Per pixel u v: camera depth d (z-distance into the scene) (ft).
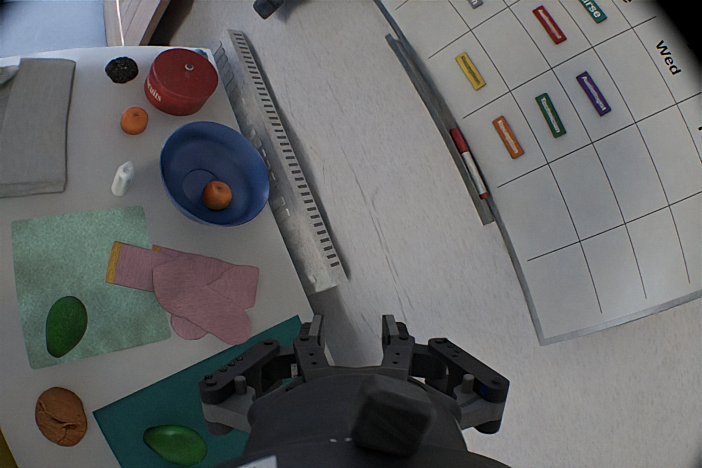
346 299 3.132
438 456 0.188
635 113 1.314
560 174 1.723
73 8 4.254
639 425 1.644
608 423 1.808
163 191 2.312
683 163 1.194
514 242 2.020
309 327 0.755
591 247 1.698
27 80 1.671
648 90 1.214
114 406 1.730
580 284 1.788
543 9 1.433
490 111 1.892
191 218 2.187
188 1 3.671
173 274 2.132
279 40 2.869
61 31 4.069
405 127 2.356
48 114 1.771
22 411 1.370
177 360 2.072
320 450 0.194
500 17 1.635
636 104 1.293
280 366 0.635
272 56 2.976
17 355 1.443
